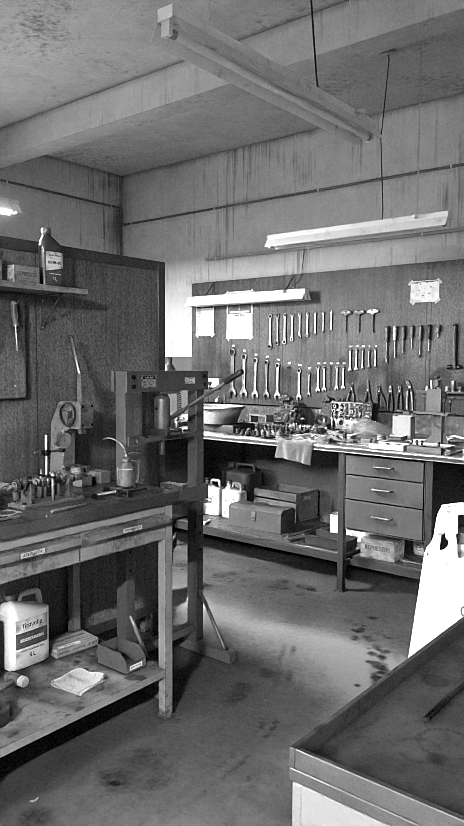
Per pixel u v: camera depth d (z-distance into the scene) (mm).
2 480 2827
